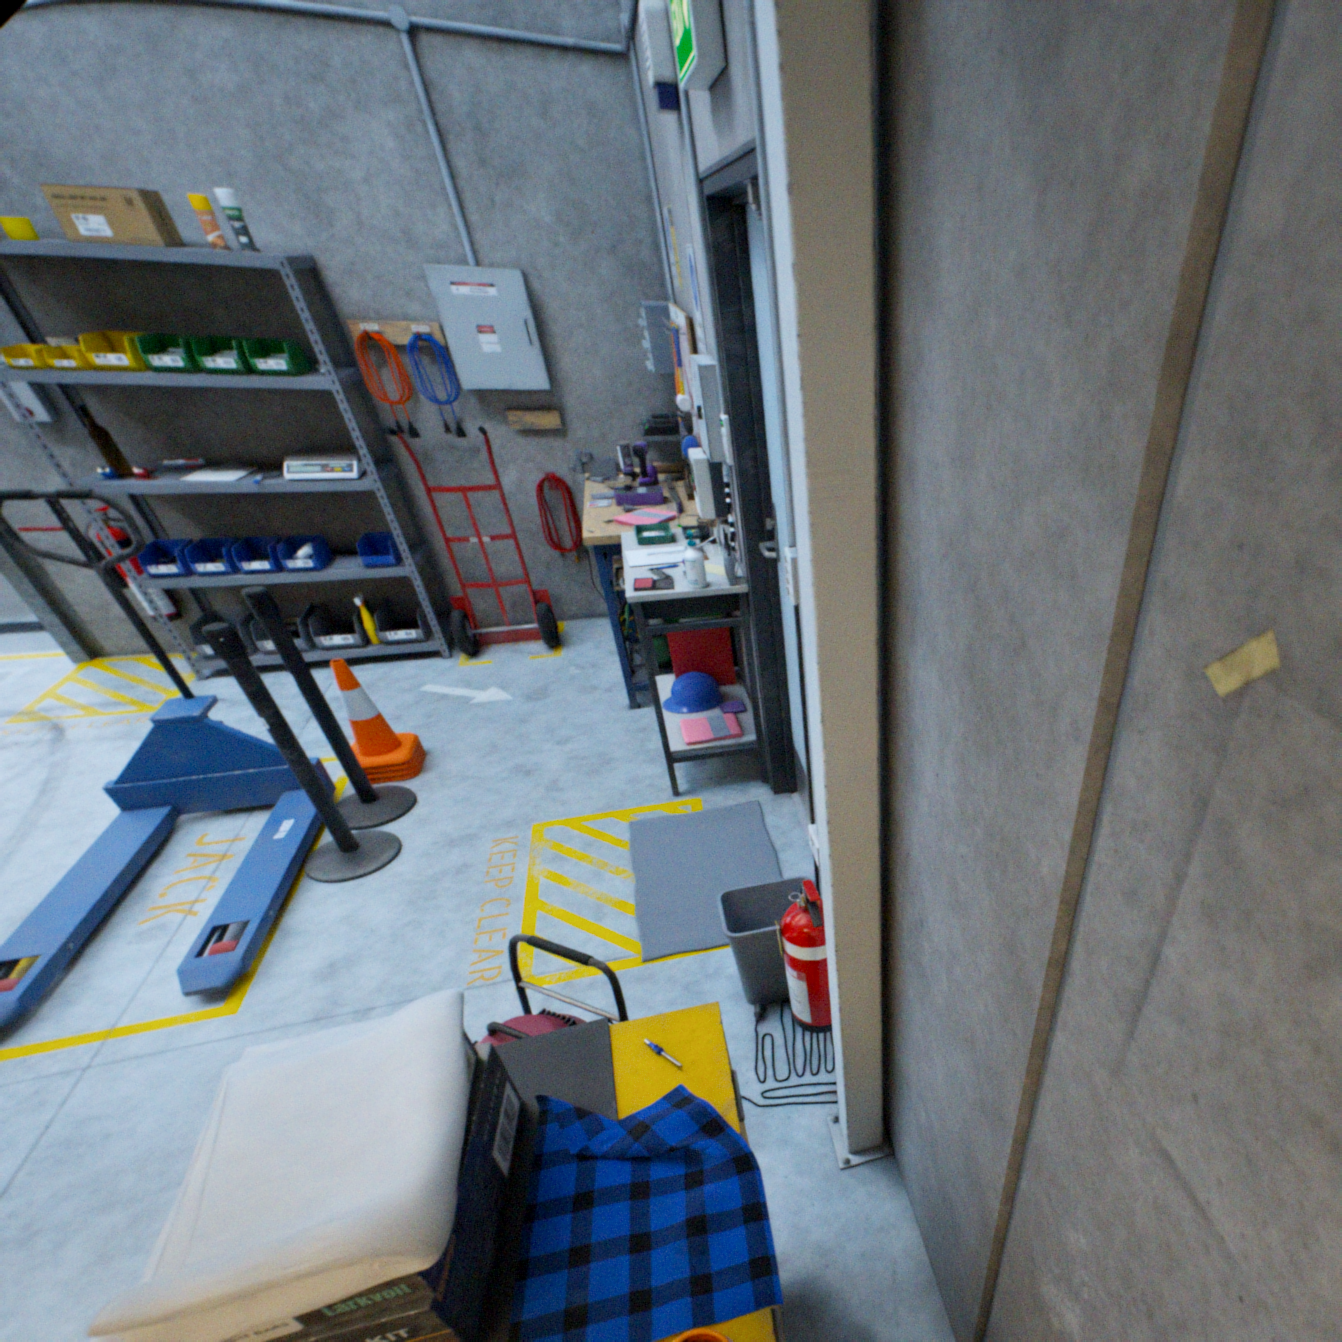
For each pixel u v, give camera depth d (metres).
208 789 3.084
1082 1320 0.916
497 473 4.092
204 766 3.037
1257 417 0.409
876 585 1.102
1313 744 0.414
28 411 3.579
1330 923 0.426
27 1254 1.828
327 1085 0.939
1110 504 0.553
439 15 3.315
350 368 3.832
